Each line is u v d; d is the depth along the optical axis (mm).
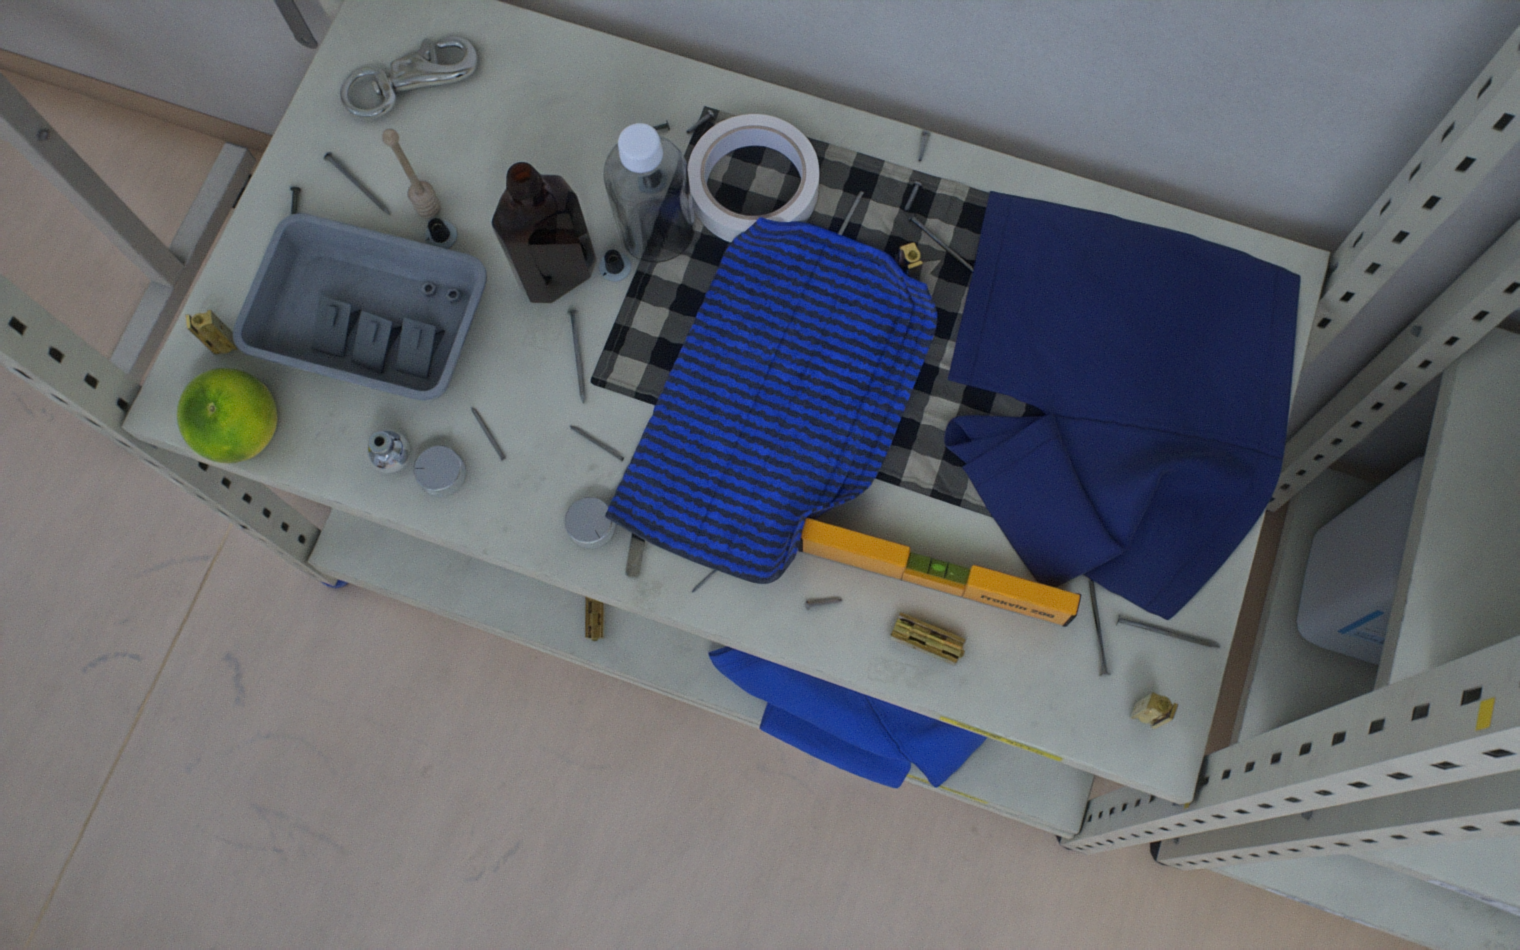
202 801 1521
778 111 1132
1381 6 887
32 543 1613
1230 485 1021
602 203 1107
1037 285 1079
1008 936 1472
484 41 1154
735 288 1077
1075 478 1018
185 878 1497
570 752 1534
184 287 1605
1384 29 905
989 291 1077
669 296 1081
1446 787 819
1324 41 934
